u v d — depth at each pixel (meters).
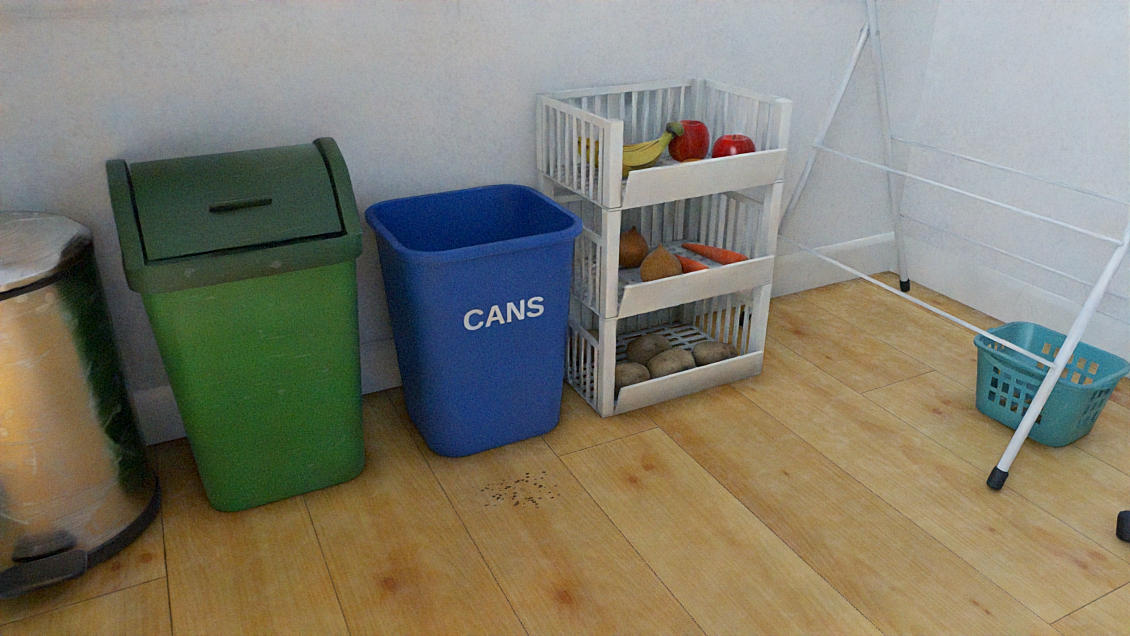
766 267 1.410
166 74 1.140
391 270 1.227
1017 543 1.116
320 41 1.213
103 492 1.063
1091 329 1.561
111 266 1.206
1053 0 1.514
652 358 1.489
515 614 1.003
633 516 1.167
